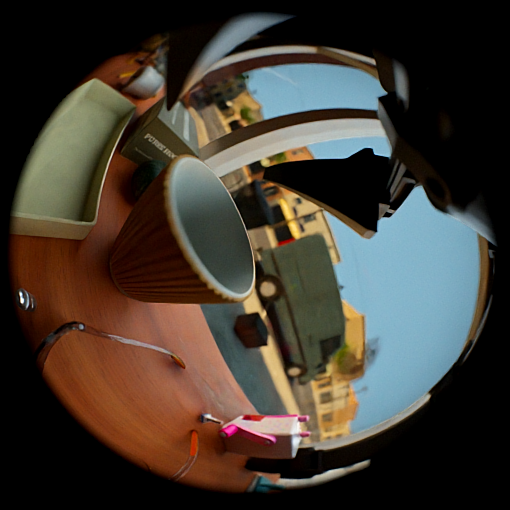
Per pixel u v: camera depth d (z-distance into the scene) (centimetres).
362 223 5.9
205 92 326.0
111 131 6.8
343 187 6.4
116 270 7.0
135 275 6.2
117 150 9.0
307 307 370.4
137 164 12.8
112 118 5.9
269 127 19.8
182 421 5.7
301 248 377.9
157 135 10.4
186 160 6.1
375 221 5.5
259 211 191.0
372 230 5.6
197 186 10.4
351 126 17.6
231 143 21.7
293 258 383.3
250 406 16.3
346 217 6.5
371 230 5.6
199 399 9.8
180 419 5.8
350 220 6.4
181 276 5.1
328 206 6.8
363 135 19.9
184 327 14.5
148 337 9.5
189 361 12.4
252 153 25.2
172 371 9.6
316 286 365.6
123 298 8.7
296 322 377.1
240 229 13.7
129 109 7.0
